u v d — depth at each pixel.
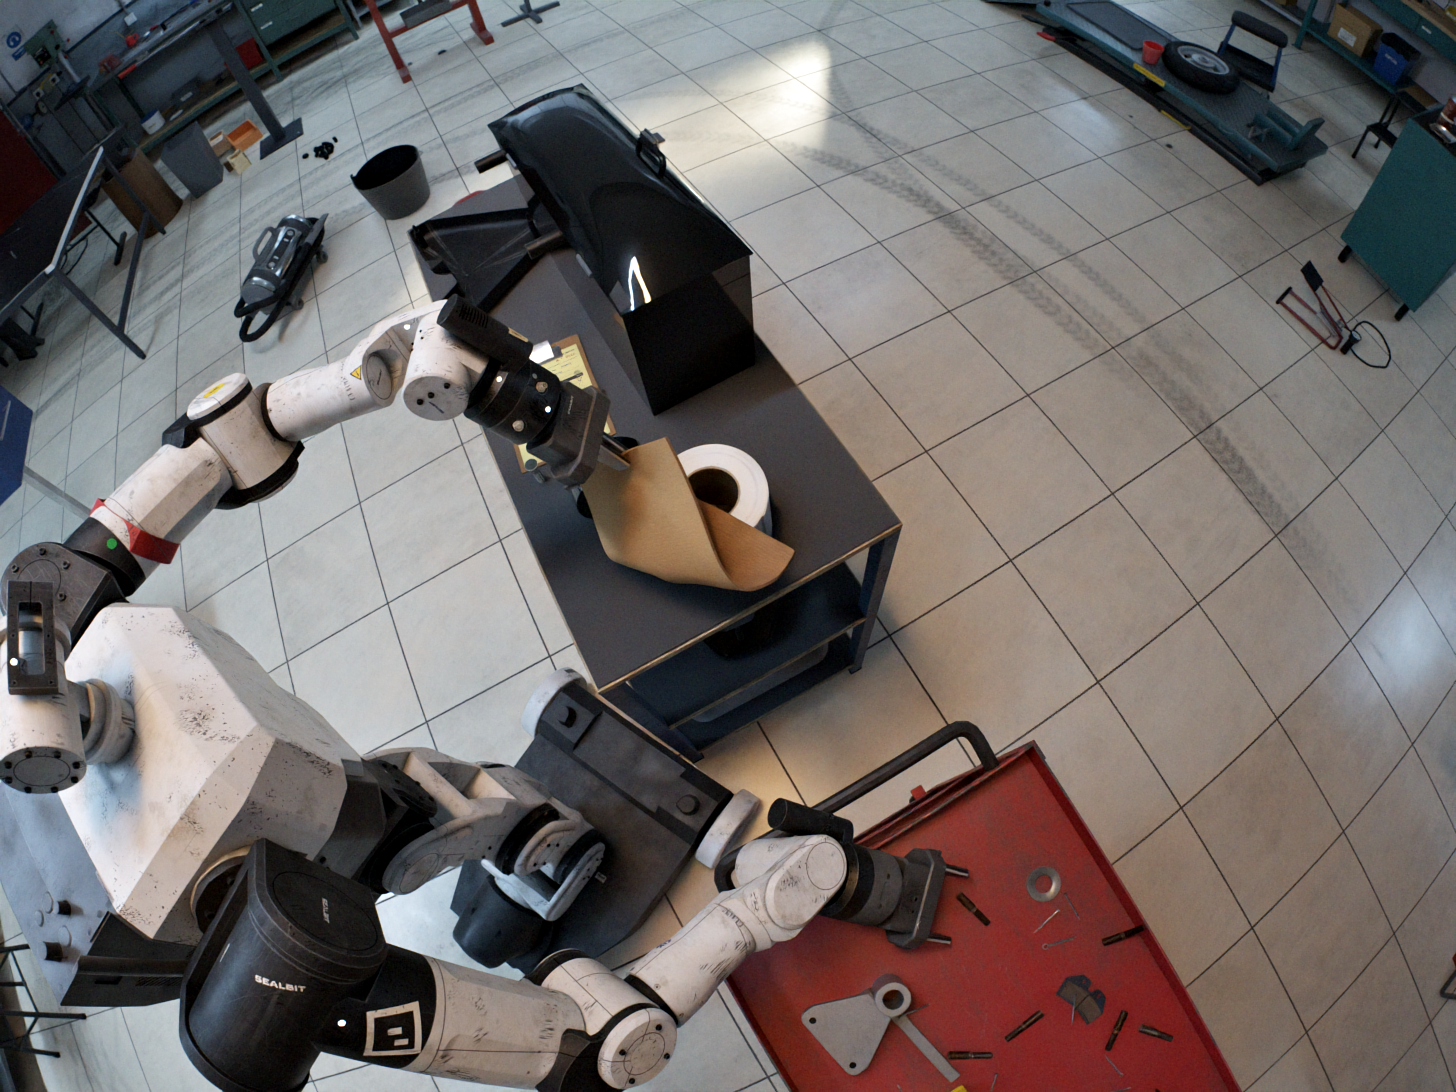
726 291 0.923
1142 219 2.339
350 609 1.988
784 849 0.663
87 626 0.460
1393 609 1.588
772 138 2.721
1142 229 2.315
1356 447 1.829
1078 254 2.278
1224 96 2.450
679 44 3.211
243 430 0.625
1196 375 2.011
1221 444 1.896
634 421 1.101
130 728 0.381
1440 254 1.637
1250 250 2.235
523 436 0.712
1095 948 0.745
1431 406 1.852
